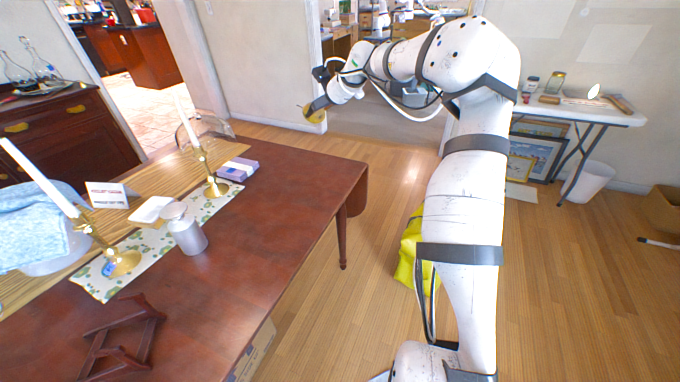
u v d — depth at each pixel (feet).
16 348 1.872
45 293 2.206
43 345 1.884
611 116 4.878
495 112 1.094
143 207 2.823
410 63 1.314
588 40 5.474
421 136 9.525
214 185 3.155
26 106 4.875
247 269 2.351
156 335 1.921
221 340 1.885
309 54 8.143
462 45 1.010
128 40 13.058
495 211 0.940
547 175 7.021
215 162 3.778
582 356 3.909
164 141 9.630
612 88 5.769
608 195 6.759
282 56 8.561
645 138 6.051
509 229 5.912
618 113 4.958
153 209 2.895
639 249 5.410
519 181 7.269
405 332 4.225
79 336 1.927
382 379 3.699
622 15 5.083
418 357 0.941
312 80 8.579
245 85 9.913
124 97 13.595
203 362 1.777
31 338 1.923
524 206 6.497
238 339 1.888
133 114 11.744
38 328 1.979
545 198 6.715
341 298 4.706
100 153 6.148
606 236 5.697
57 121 5.368
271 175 3.500
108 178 6.418
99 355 1.496
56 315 2.055
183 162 3.796
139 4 18.509
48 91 5.455
